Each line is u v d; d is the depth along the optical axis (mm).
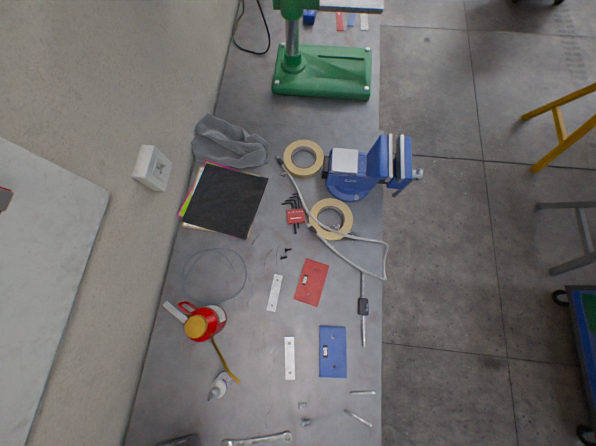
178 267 686
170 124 663
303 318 641
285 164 749
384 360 1359
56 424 418
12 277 322
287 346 620
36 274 352
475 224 1565
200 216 718
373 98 895
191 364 617
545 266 1482
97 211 444
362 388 594
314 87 871
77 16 385
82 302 445
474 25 2046
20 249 328
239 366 613
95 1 412
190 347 628
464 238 1542
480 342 1374
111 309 517
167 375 611
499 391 1305
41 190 347
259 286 667
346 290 659
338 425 574
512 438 1247
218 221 712
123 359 570
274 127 810
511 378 1321
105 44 439
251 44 982
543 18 2051
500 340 1374
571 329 1382
